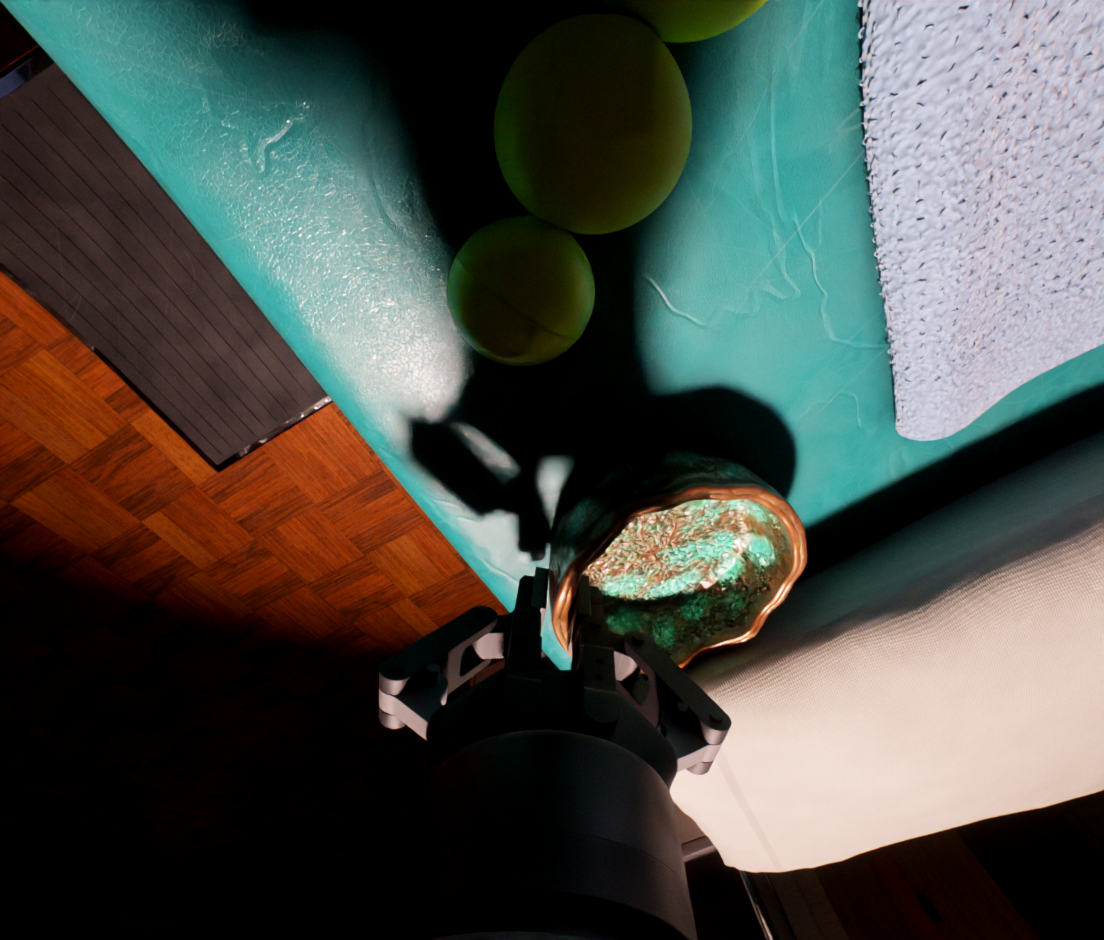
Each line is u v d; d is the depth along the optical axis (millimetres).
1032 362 229
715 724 178
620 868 103
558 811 112
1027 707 261
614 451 245
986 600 250
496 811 114
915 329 209
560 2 140
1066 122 168
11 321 675
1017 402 274
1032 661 248
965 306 199
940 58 145
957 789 315
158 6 128
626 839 110
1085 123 170
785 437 257
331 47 138
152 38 131
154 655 1122
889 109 159
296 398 598
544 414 227
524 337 155
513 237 146
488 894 96
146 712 1240
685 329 213
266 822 1714
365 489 961
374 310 188
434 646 193
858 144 178
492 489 246
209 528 946
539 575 254
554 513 262
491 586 296
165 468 856
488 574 284
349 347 194
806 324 221
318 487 940
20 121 403
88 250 462
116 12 127
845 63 162
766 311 214
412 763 1602
